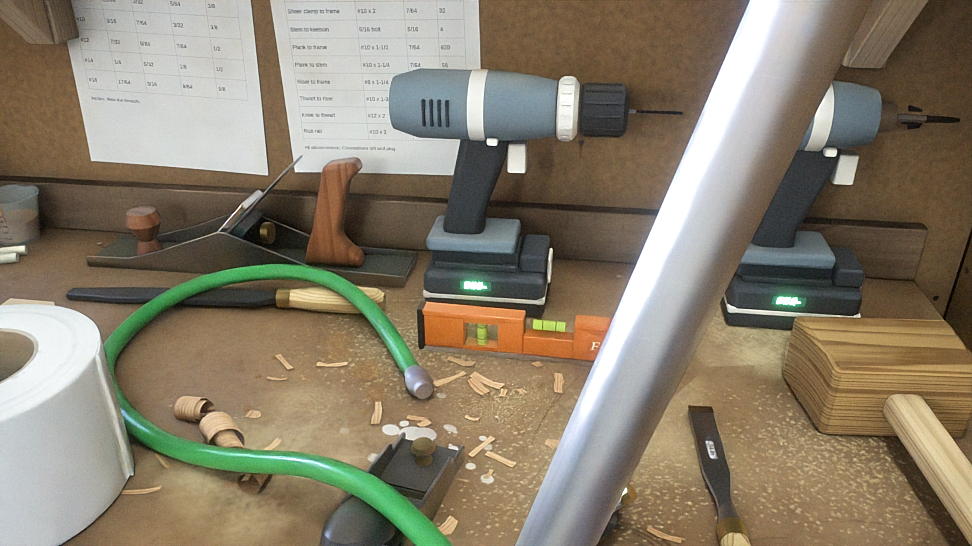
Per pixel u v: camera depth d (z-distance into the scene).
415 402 0.620
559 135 0.667
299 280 0.808
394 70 0.797
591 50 0.760
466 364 0.666
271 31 0.796
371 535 0.433
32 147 0.899
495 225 0.745
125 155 0.885
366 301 0.702
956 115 0.742
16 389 0.456
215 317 0.740
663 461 0.558
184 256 0.813
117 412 0.520
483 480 0.540
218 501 0.522
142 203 0.891
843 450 0.569
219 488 0.533
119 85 0.847
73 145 0.890
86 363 0.483
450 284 0.730
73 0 0.809
